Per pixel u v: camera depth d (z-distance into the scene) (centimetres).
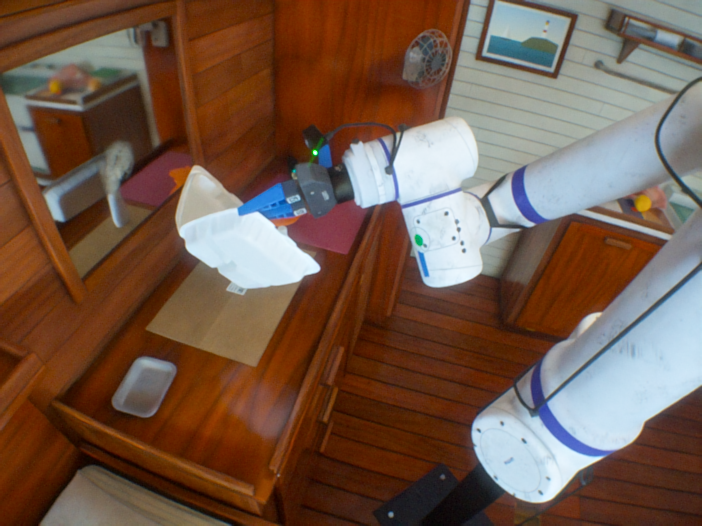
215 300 100.2
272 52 131.9
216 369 85.9
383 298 197.3
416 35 117.5
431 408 177.7
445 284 60.2
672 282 31.0
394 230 168.9
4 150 50.1
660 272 32.8
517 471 51.9
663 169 40.9
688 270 29.4
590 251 165.6
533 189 56.5
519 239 223.6
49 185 60.8
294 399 82.5
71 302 73.5
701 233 28.4
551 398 43.6
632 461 161.0
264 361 88.8
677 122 37.3
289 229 124.7
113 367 82.9
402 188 58.6
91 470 80.2
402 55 122.7
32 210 57.7
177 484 80.5
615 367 37.4
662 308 32.0
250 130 133.0
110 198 76.5
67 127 61.1
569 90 167.4
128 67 70.7
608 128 46.5
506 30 158.8
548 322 198.6
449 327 215.0
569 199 52.8
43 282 65.4
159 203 93.3
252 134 135.3
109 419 74.0
